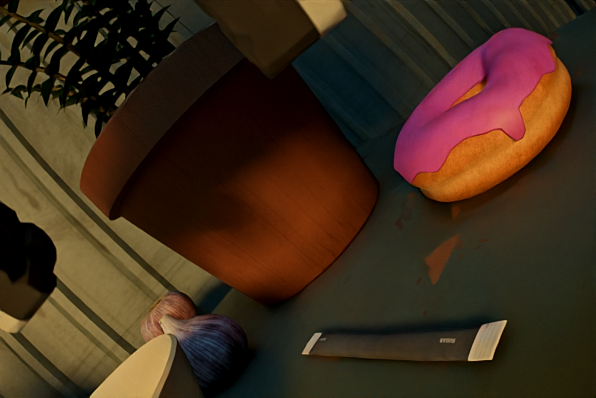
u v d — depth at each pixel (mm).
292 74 272
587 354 71
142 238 497
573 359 74
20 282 60
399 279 180
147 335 344
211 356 229
